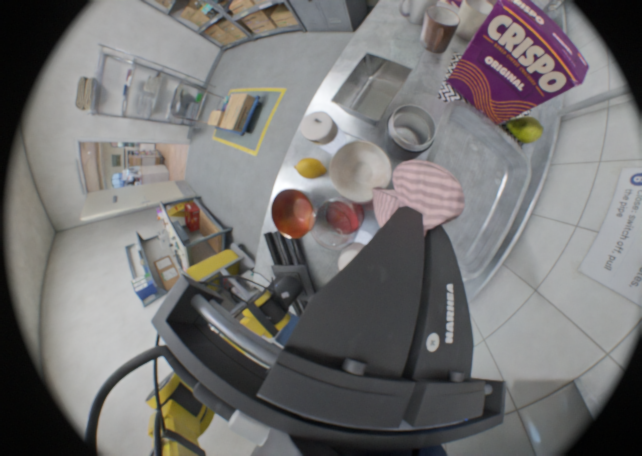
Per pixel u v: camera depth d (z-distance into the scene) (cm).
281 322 28.2
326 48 82.0
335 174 29.1
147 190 122.0
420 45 15.2
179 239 104.7
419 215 6.6
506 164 16.9
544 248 9.1
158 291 76.5
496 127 12.8
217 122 106.0
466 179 23.1
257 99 105.2
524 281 11.6
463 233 26.1
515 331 8.7
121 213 91.1
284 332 103.5
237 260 148.5
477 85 11.2
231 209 169.9
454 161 23.2
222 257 143.3
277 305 30.6
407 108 15.5
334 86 26.3
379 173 28.2
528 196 14.0
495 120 13.9
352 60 22.4
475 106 15.7
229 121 105.6
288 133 121.4
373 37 17.9
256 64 105.1
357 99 25.9
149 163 226.5
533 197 12.6
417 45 15.5
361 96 25.4
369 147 25.5
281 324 28.0
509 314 11.7
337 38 74.5
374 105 25.3
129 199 85.8
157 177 215.9
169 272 107.6
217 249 175.4
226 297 141.4
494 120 14.1
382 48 18.8
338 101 23.0
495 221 20.1
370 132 27.8
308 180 34.9
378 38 17.7
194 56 75.5
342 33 70.5
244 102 97.0
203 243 186.6
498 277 18.8
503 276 17.5
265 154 134.2
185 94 111.9
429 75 18.2
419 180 6.6
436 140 18.9
